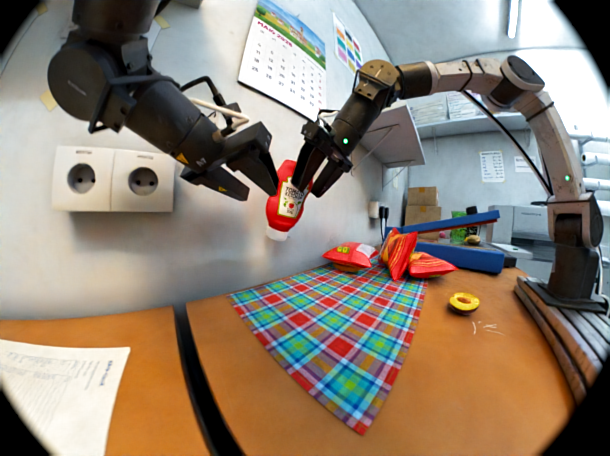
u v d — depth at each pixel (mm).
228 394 94
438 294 263
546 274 275
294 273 421
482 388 62
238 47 246
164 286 214
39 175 73
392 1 567
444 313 198
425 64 145
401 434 55
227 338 165
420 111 1126
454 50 781
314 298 277
